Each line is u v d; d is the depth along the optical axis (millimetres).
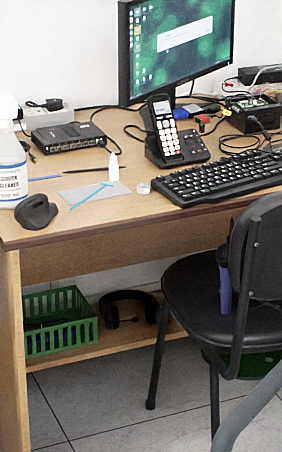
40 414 2883
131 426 2839
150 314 2928
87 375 3043
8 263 2258
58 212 2288
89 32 2748
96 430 2823
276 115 2680
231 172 2412
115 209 2301
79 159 2535
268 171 2427
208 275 2634
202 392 2973
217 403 2451
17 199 2292
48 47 2722
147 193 2366
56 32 2713
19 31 2674
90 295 3101
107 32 2768
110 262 2967
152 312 2928
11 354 2392
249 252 2146
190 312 2492
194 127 2715
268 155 2500
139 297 3075
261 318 2461
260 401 1900
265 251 2192
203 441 2785
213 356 2428
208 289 2575
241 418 1852
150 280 3166
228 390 2982
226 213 3050
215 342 2418
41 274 2896
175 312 2530
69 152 2572
